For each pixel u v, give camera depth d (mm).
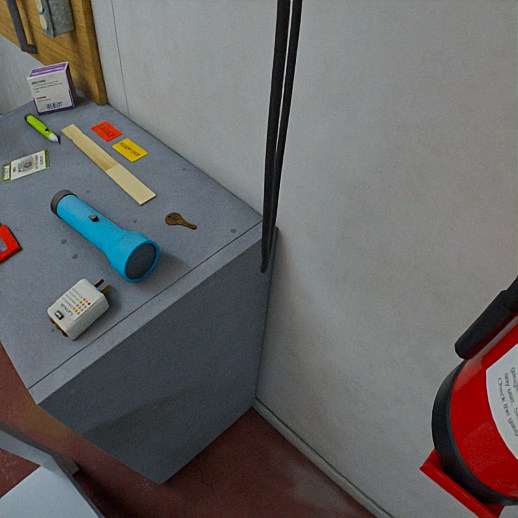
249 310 698
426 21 260
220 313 615
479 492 257
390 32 290
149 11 502
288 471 1126
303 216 526
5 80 1530
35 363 426
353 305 554
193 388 734
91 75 726
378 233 441
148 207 591
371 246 461
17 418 1151
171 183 626
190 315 545
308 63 373
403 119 334
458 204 340
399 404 608
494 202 309
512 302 220
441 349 463
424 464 292
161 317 490
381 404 652
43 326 457
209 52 469
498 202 306
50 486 841
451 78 276
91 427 524
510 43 223
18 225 559
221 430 1143
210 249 546
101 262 524
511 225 306
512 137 264
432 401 535
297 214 533
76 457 1099
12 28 981
